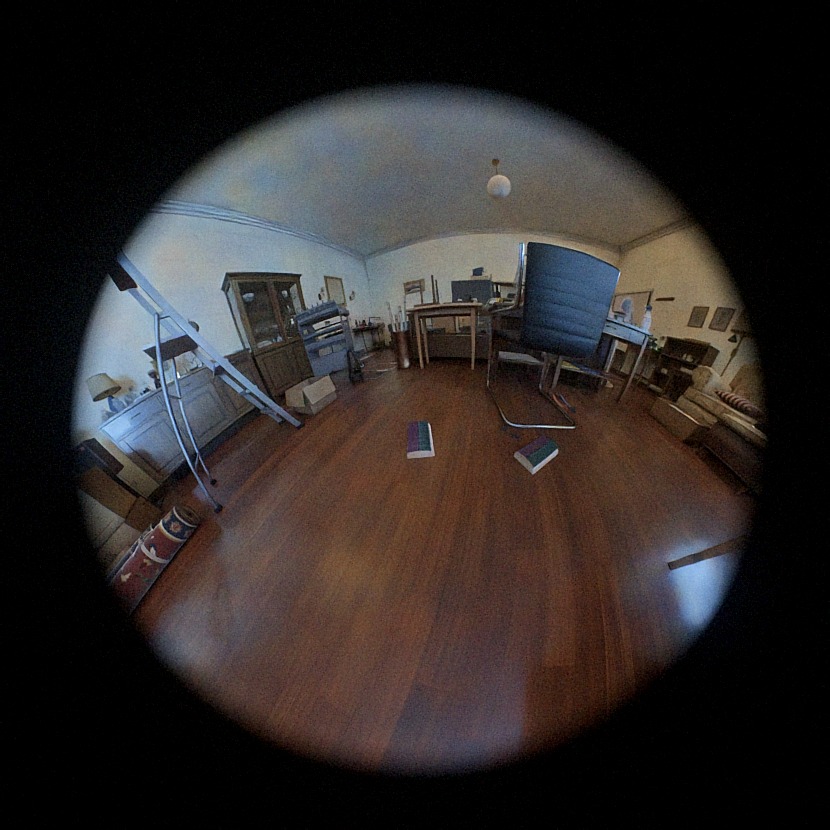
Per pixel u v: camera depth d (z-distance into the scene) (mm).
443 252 2312
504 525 357
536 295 349
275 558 277
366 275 3060
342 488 525
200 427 680
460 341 1759
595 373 839
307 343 1674
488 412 843
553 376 1012
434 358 2213
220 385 842
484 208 1039
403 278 3008
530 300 375
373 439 754
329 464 635
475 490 472
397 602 228
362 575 282
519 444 608
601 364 994
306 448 748
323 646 117
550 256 225
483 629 155
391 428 814
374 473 578
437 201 994
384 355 3151
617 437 493
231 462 690
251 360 1136
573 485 388
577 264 199
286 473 596
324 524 403
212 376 737
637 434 456
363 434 798
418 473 561
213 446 967
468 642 138
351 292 2835
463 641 141
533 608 161
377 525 407
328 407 1173
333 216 985
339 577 271
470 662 100
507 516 377
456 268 2523
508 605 186
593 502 310
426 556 324
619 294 1091
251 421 1331
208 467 648
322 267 1842
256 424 1204
